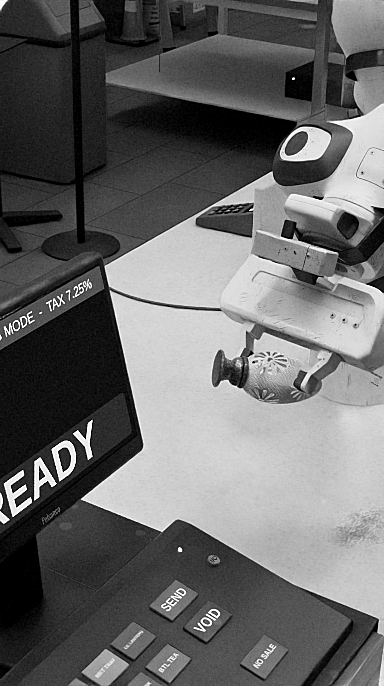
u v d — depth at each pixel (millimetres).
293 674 1132
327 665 1167
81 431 1159
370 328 1178
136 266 2281
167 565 1220
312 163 1277
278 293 1258
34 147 5180
